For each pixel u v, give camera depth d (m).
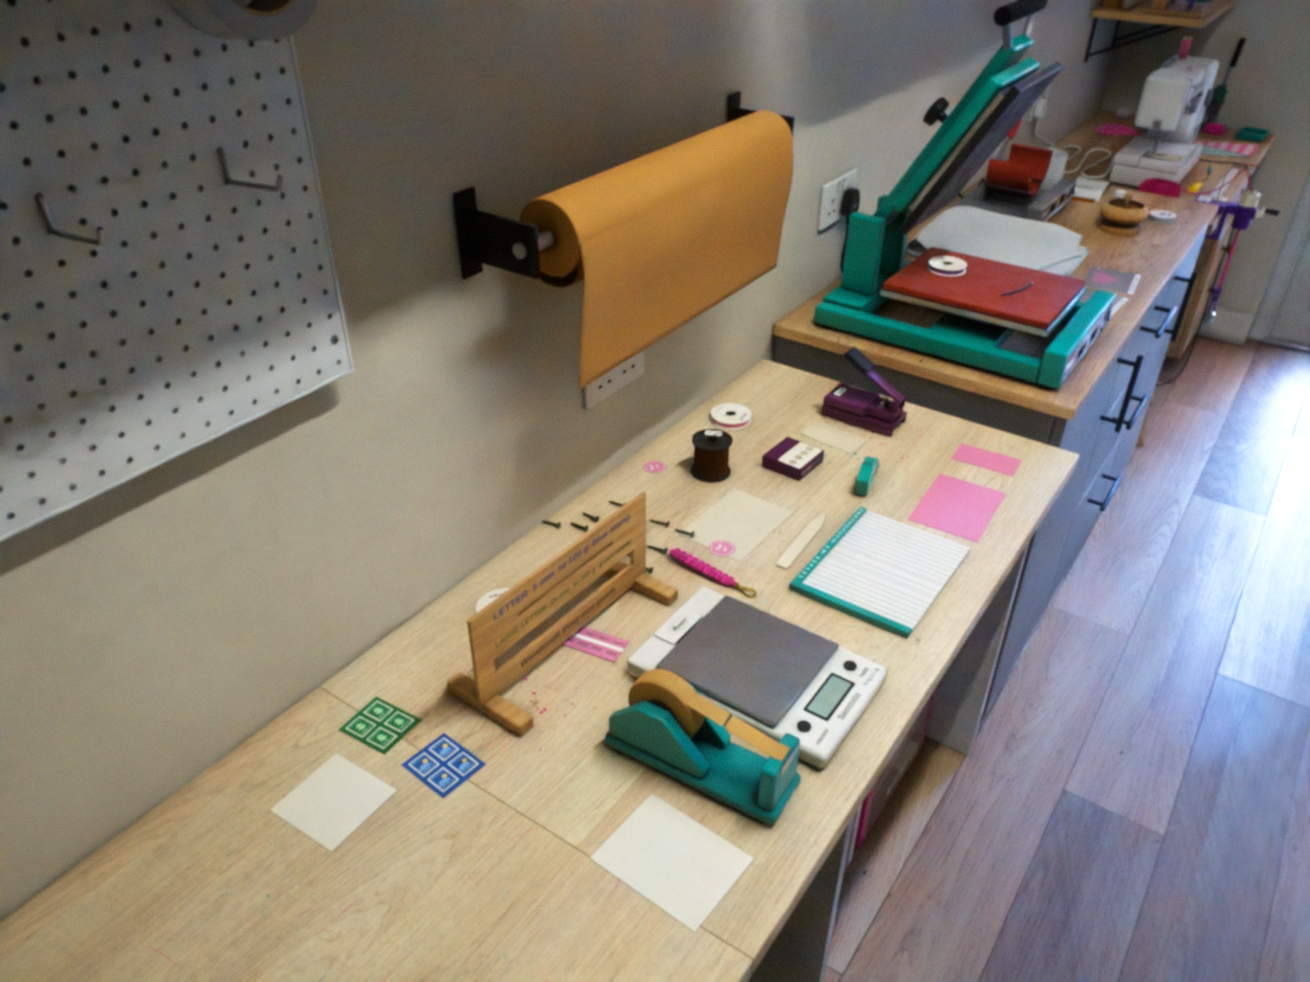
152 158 0.788
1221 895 1.788
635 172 1.194
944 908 1.762
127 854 0.986
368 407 1.103
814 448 1.589
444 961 0.897
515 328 1.269
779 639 1.202
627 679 1.192
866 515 1.463
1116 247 2.244
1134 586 2.508
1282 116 3.287
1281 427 3.173
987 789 1.979
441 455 1.231
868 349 1.802
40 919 0.927
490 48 1.078
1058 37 2.845
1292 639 2.350
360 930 0.921
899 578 1.342
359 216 1.007
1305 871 1.830
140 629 0.953
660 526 1.449
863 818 1.808
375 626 1.234
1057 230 2.200
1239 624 2.392
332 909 0.939
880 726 1.134
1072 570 2.559
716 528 1.445
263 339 0.930
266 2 0.779
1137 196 2.550
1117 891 1.793
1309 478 2.927
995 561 1.388
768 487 1.536
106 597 0.912
